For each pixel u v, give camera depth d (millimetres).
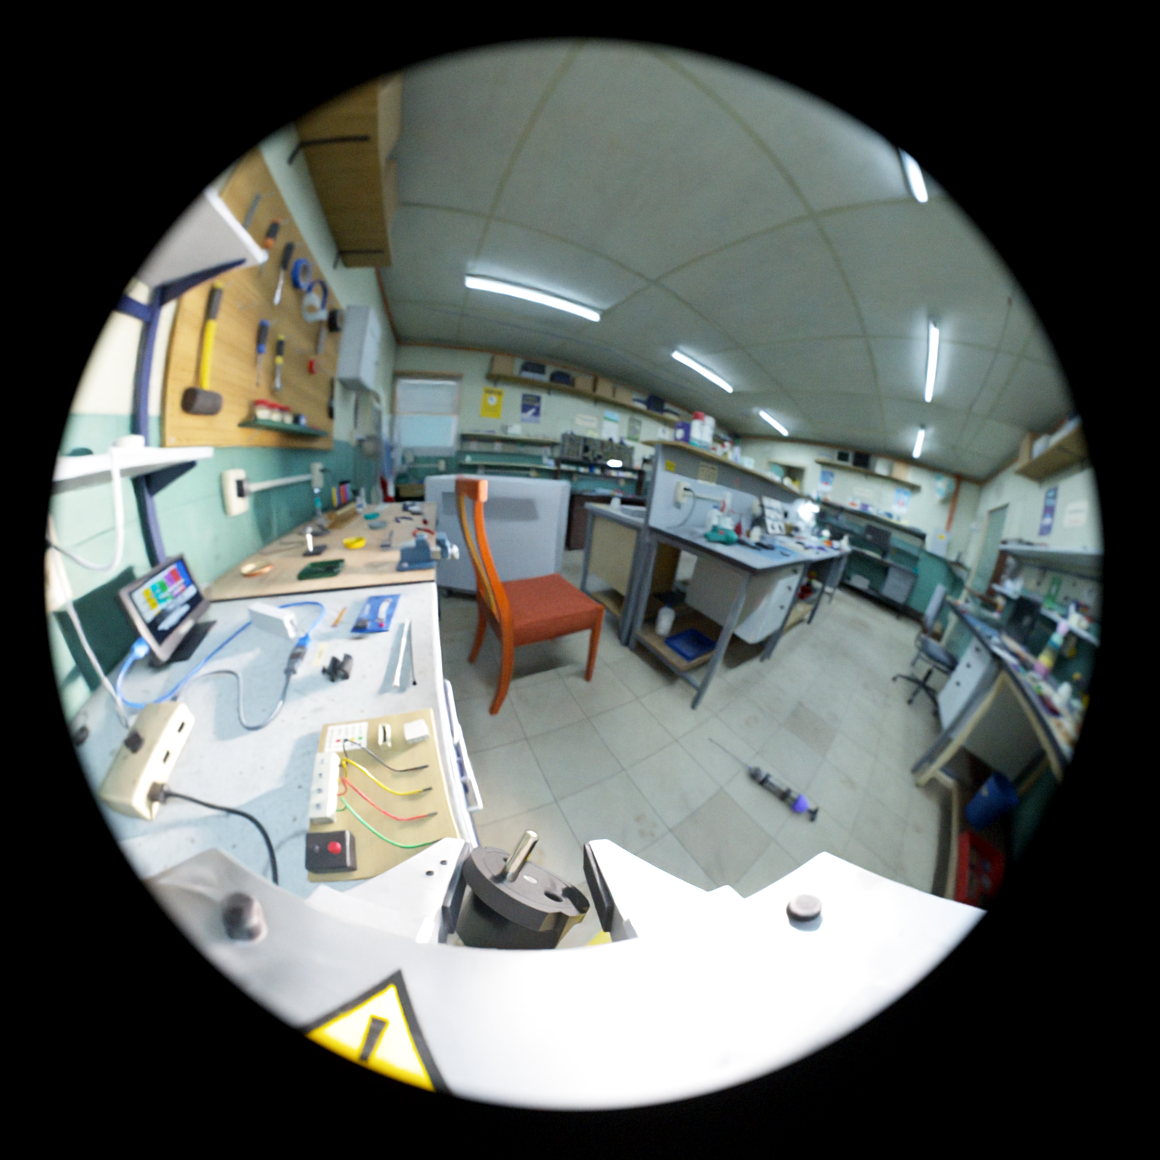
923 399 1006
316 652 261
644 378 3401
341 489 851
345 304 754
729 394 3199
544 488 1628
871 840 391
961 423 810
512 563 1820
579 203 655
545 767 893
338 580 449
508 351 2771
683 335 1974
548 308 1820
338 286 607
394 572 524
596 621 1230
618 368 3178
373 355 1142
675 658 1379
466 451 3095
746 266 862
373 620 348
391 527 867
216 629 213
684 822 689
